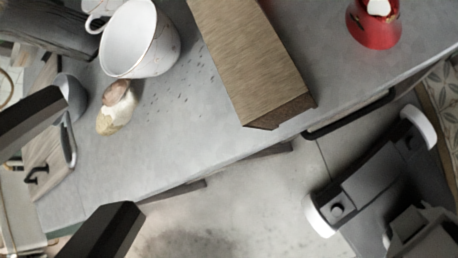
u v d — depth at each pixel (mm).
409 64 179
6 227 785
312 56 222
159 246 1370
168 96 292
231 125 255
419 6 170
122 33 265
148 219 1412
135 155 312
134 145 313
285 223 1062
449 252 234
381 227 731
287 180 1073
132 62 280
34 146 457
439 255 254
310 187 1026
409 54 179
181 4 295
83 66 388
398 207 709
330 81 214
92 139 359
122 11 243
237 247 1154
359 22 180
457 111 725
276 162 1100
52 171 401
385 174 728
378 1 145
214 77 266
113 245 57
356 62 203
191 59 281
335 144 991
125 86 281
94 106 361
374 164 750
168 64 257
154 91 303
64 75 349
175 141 284
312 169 1028
